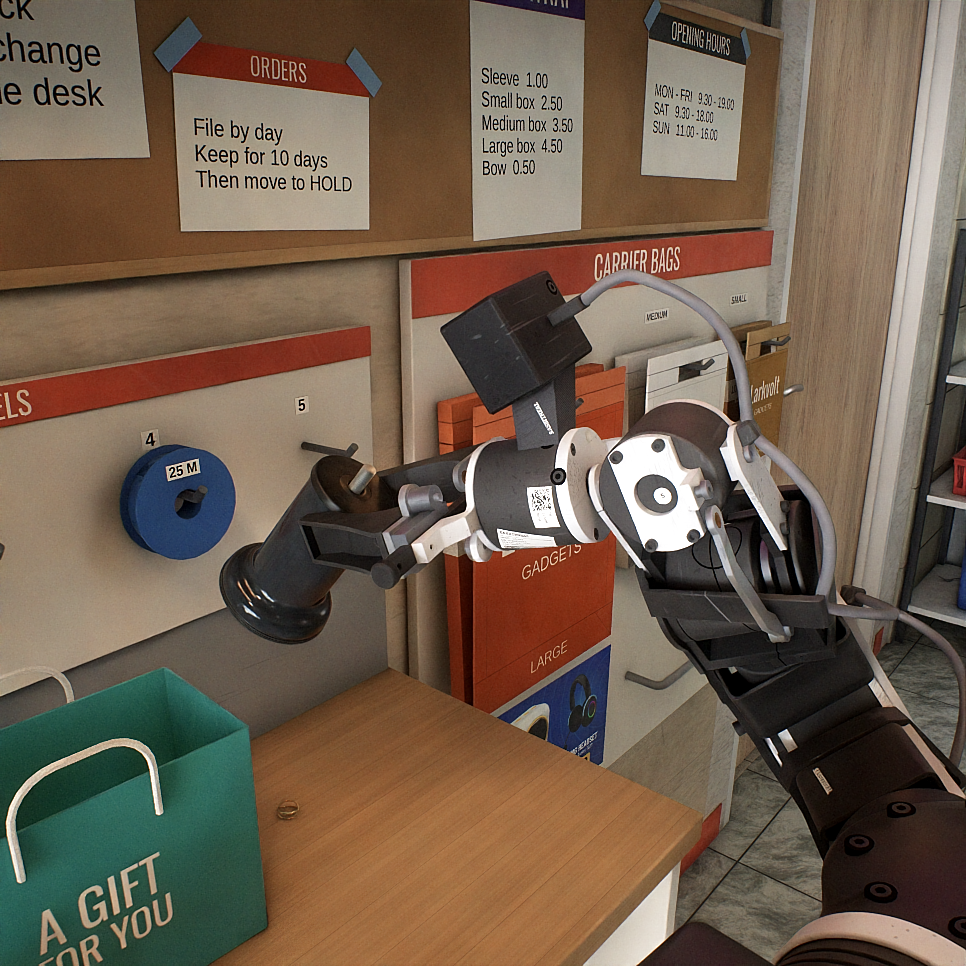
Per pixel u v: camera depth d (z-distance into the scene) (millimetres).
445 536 432
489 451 451
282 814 813
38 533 693
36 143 638
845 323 2254
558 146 1092
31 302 672
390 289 950
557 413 424
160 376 743
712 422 415
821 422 2268
